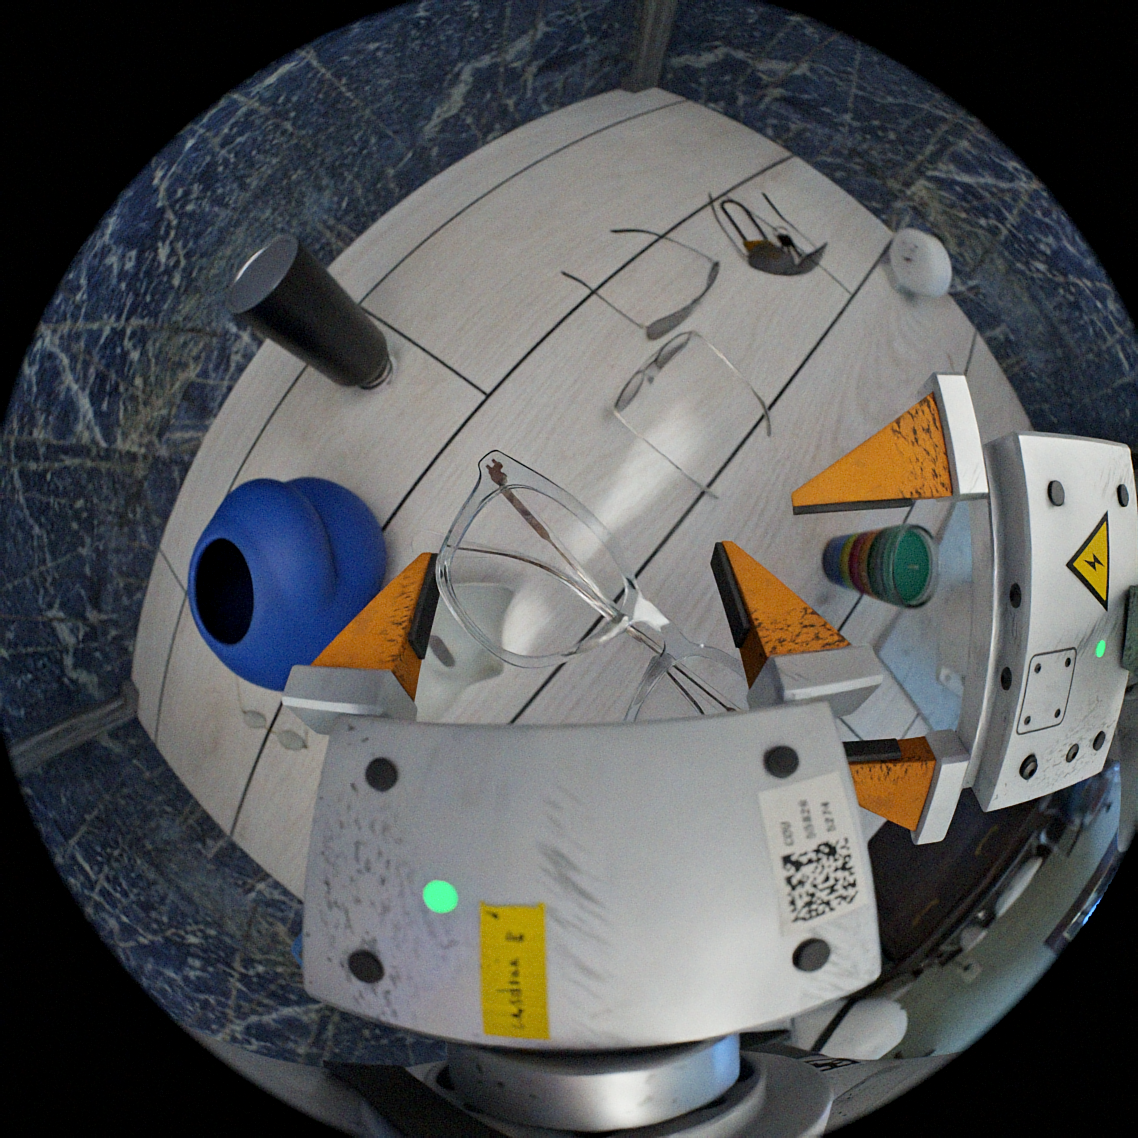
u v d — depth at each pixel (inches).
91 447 7.23
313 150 7.21
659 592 17.28
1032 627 2.07
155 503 14.01
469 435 16.46
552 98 12.91
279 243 6.47
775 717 2.66
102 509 9.67
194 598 8.81
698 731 2.64
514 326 16.10
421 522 16.67
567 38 6.89
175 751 17.00
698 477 16.96
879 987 23.33
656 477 16.90
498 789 2.39
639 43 8.52
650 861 2.05
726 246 16.00
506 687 17.37
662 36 7.31
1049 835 19.11
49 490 4.96
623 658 17.45
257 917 13.75
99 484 8.80
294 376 15.73
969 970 14.75
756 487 17.08
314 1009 10.02
